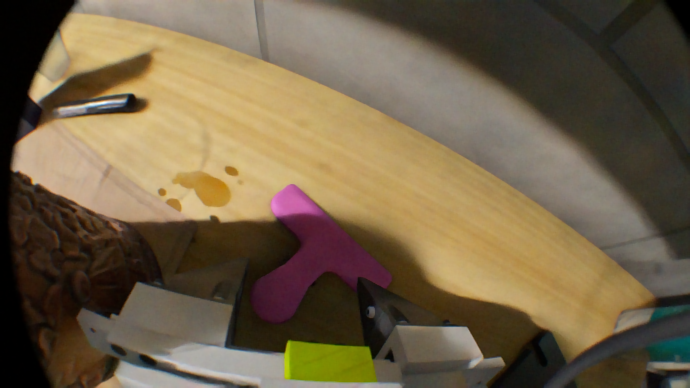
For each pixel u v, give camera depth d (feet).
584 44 0.318
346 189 0.675
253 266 0.588
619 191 0.548
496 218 0.745
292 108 0.698
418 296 0.648
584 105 0.421
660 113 0.312
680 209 0.437
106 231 0.369
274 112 0.685
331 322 0.594
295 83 0.718
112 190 0.536
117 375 0.168
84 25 0.603
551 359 0.643
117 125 0.577
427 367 0.357
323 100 0.722
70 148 0.516
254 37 0.633
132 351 0.200
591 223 0.728
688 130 0.282
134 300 0.250
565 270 0.762
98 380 0.268
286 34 0.592
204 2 0.537
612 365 0.729
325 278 0.615
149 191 0.567
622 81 0.325
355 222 0.660
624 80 0.320
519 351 0.666
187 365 0.220
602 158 0.501
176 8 0.573
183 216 0.571
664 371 2.112
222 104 0.660
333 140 0.699
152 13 0.606
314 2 0.477
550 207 0.775
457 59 0.488
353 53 0.584
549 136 0.543
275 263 0.600
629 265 0.797
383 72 0.606
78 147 0.526
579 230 0.796
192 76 0.661
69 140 0.519
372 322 0.473
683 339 0.431
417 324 0.422
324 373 0.249
